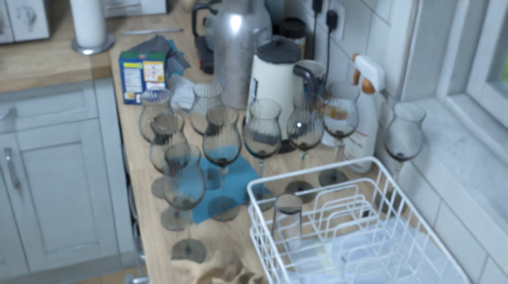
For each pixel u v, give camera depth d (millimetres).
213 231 1119
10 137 1711
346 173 1279
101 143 1829
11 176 1730
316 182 1250
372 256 1044
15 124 1694
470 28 1115
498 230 941
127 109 1470
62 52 1719
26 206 1860
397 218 1054
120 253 2194
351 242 1102
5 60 1668
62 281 2170
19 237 1917
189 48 1763
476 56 1148
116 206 1987
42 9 1715
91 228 2009
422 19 1105
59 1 2039
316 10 1507
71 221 1964
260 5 1368
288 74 1247
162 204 1179
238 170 1274
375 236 1117
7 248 1924
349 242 1102
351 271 1038
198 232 1115
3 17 1689
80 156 1838
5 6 1675
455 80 1177
